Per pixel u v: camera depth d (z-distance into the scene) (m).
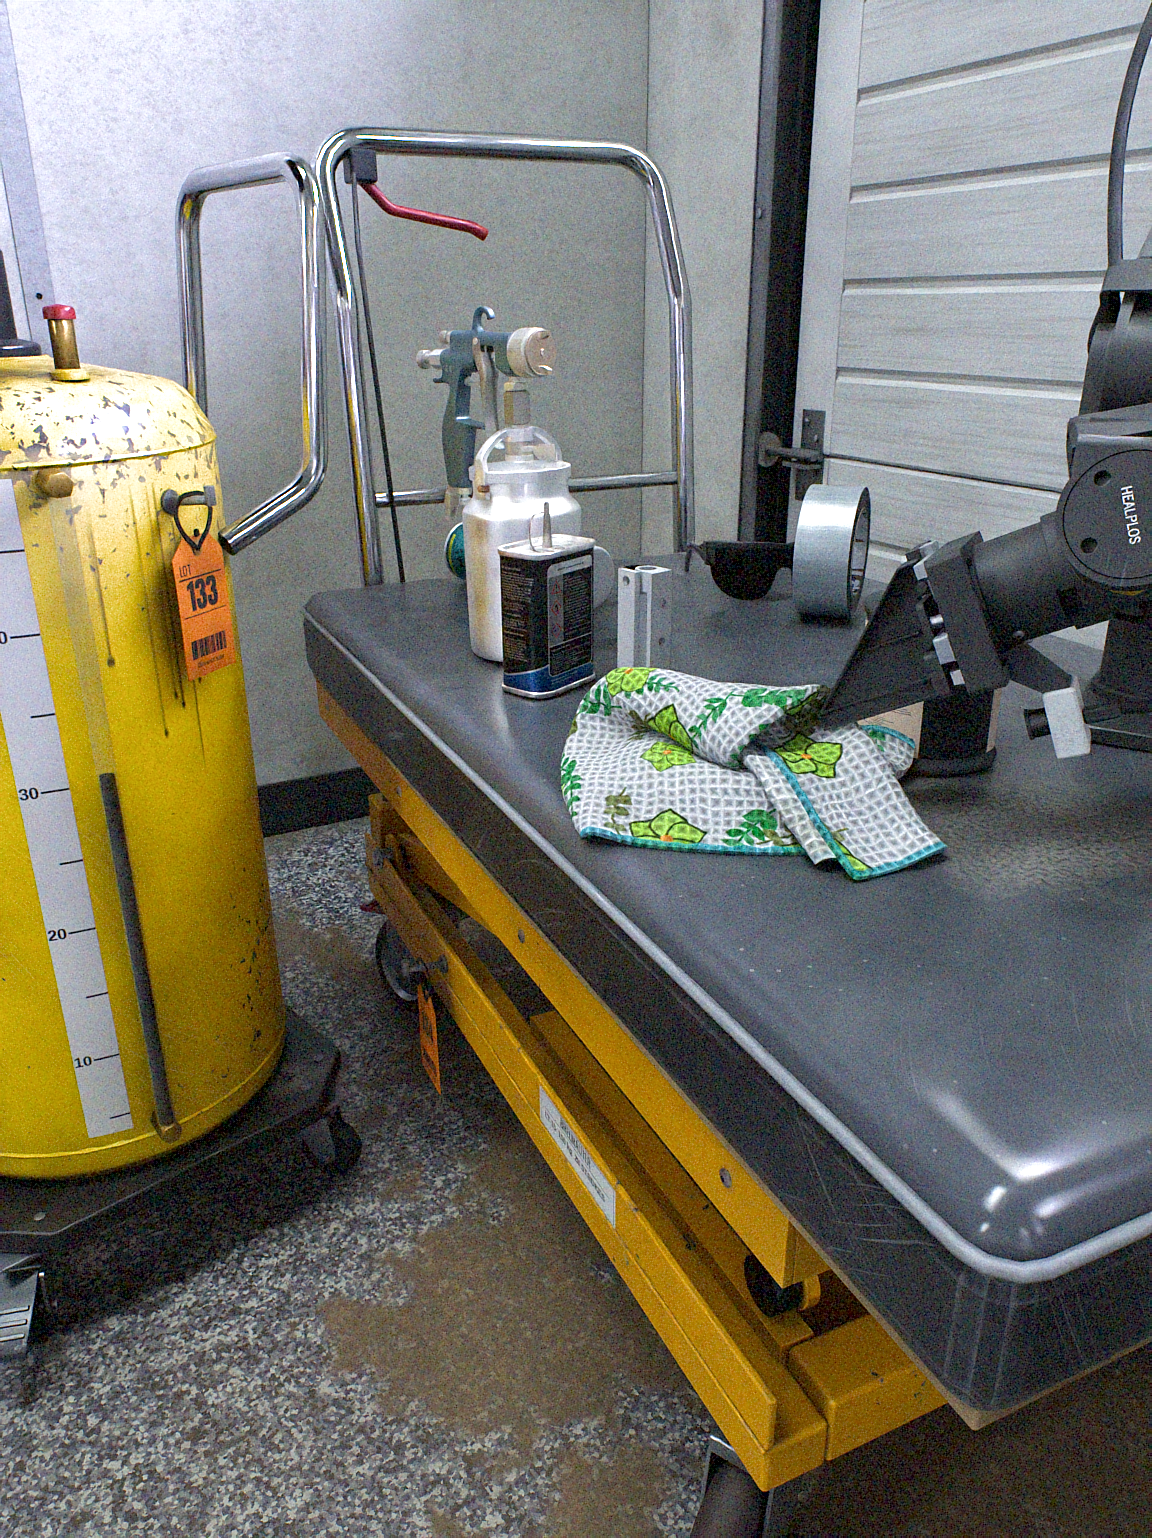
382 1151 1.164
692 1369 0.719
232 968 0.991
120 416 0.804
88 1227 0.930
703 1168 0.588
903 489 1.362
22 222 1.429
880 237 1.321
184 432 0.854
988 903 0.560
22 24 1.366
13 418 0.756
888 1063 0.444
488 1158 1.154
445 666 0.935
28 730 0.813
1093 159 1.074
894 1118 0.421
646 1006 0.578
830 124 1.356
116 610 0.822
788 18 1.365
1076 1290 0.386
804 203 1.460
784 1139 0.475
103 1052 0.921
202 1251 1.043
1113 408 0.544
